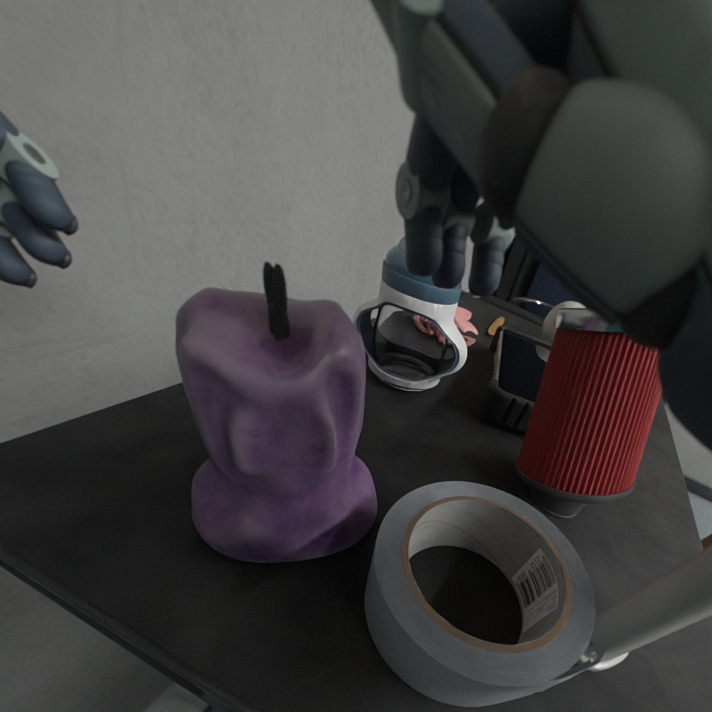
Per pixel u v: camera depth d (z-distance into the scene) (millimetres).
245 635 142
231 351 94
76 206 194
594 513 272
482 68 51
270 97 256
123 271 228
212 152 240
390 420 283
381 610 130
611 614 159
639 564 244
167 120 211
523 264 1643
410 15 52
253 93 245
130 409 211
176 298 265
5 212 109
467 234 108
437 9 51
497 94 52
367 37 302
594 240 52
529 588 183
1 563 179
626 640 153
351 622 158
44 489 161
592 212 50
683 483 353
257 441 115
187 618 141
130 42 183
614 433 190
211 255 273
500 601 189
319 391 109
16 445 173
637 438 196
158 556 155
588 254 54
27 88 161
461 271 110
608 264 53
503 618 183
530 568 182
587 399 187
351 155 348
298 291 373
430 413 309
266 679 134
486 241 108
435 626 121
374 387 313
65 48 165
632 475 216
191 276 267
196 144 229
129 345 252
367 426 268
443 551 203
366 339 326
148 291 246
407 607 123
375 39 309
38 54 160
